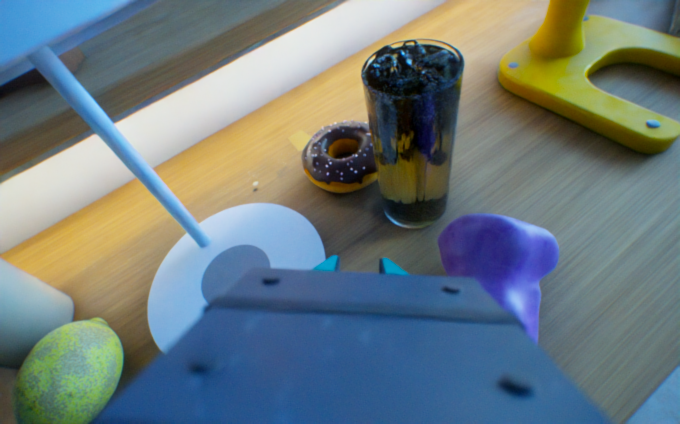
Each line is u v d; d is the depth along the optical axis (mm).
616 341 287
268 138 515
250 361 77
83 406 290
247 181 471
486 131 446
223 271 373
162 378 71
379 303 112
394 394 68
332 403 65
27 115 367
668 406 976
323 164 406
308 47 554
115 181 507
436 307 108
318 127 510
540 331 301
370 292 121
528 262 259
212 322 95
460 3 640
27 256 464
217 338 87
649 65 457
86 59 421
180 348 82
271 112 551
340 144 442
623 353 281
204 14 436
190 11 449
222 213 423
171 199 339
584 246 337
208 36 401
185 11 452
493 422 62
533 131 432
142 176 308
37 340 356
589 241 339
